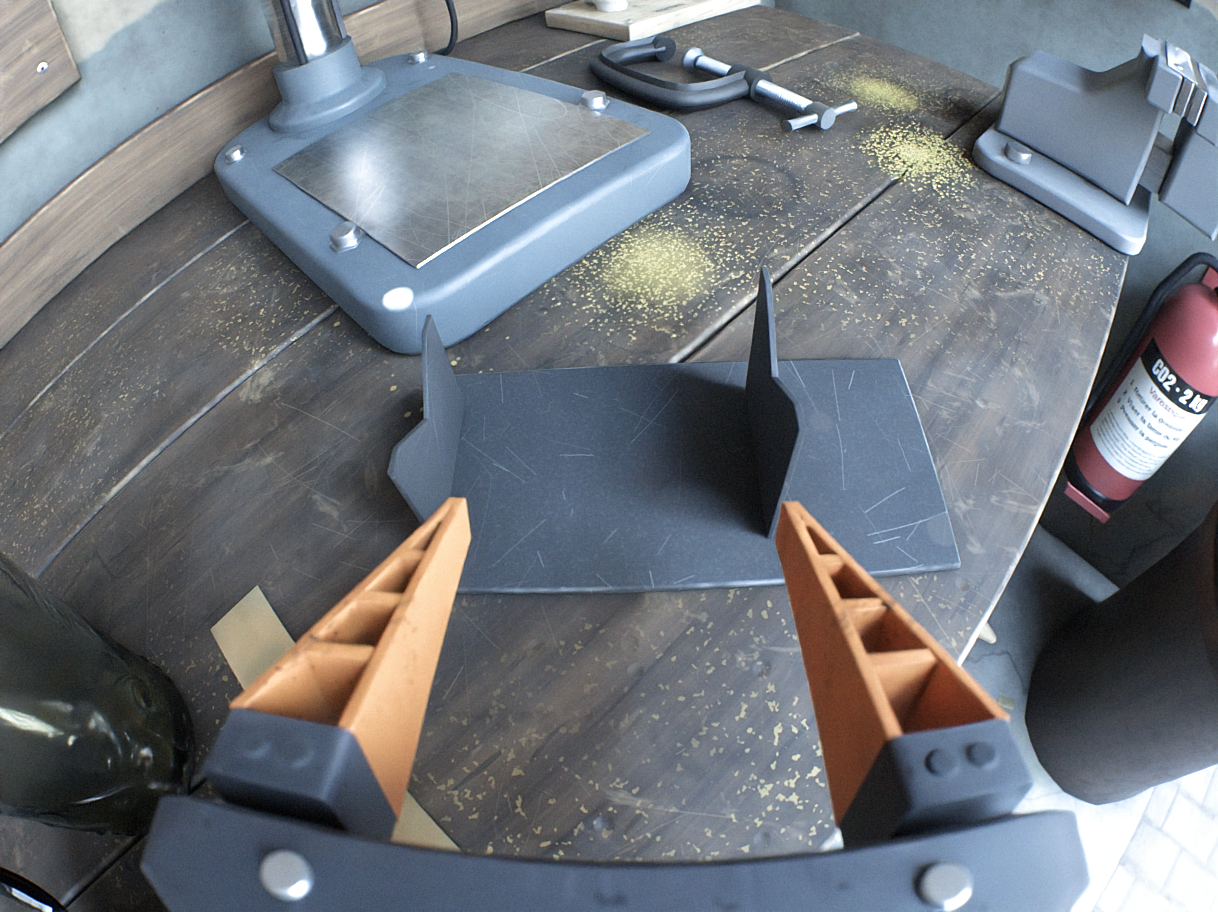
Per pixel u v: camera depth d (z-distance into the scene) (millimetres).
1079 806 750
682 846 145
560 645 182
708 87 350
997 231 282
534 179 265
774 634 178
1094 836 708
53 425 260
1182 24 353
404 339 243
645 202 285
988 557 184
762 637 178
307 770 67
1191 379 521
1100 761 680
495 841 149
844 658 92
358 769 74
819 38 455
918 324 245
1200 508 720
